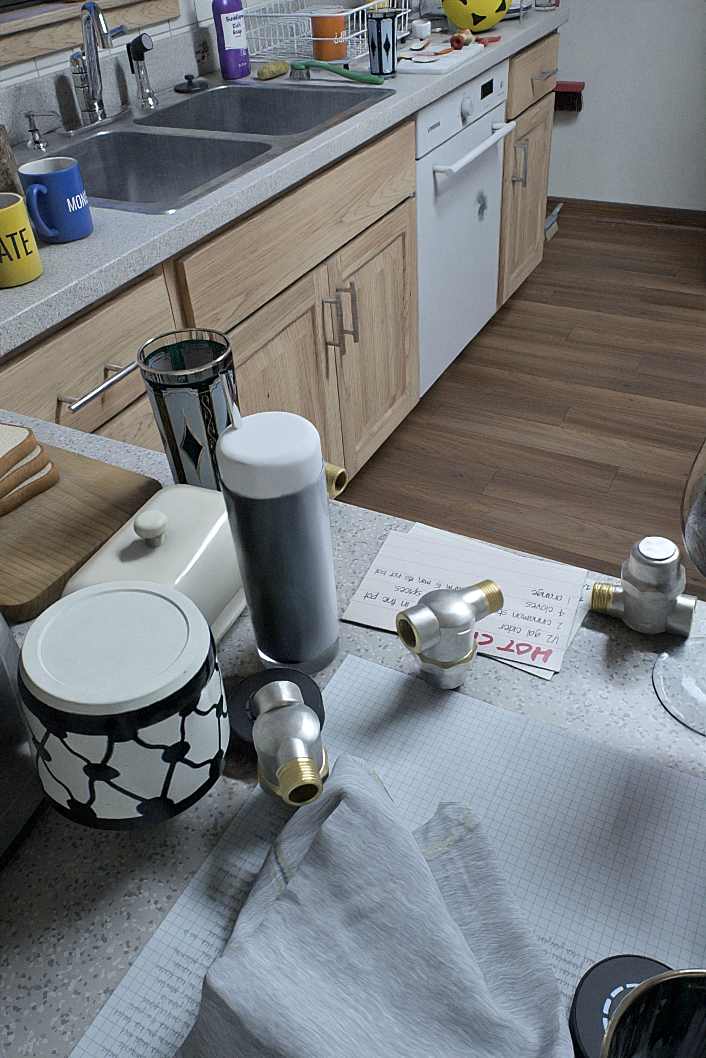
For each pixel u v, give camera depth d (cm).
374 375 202.7
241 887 43.8
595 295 308.3
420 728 50.9
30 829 46.3
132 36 189.0
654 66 323.5
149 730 38.3
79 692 37.6
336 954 39.3
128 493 69.0
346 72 191.3
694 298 301.1
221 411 63.3
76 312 116.0
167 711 38.5
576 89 332.9
